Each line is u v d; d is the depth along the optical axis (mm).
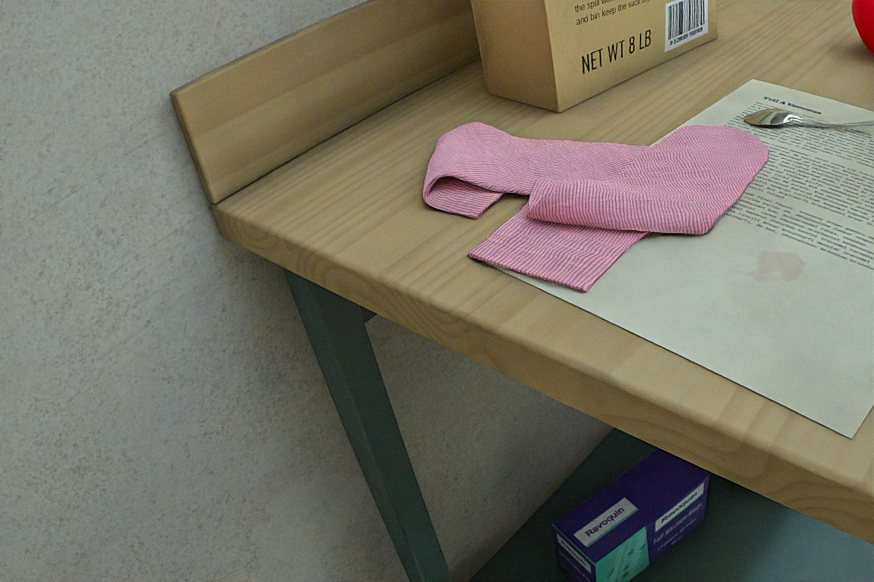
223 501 689
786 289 368
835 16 720
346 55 614
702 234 421
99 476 574
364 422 696
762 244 403
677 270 397
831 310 348
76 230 502
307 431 747
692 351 345
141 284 559
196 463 652
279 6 570
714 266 394
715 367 334
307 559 805
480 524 1059
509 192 489
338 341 640
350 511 836
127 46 485
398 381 828
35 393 510
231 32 546
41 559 545
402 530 798
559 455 1170
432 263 446
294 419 729
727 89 585
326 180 565
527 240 439
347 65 618
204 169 550
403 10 642
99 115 487
